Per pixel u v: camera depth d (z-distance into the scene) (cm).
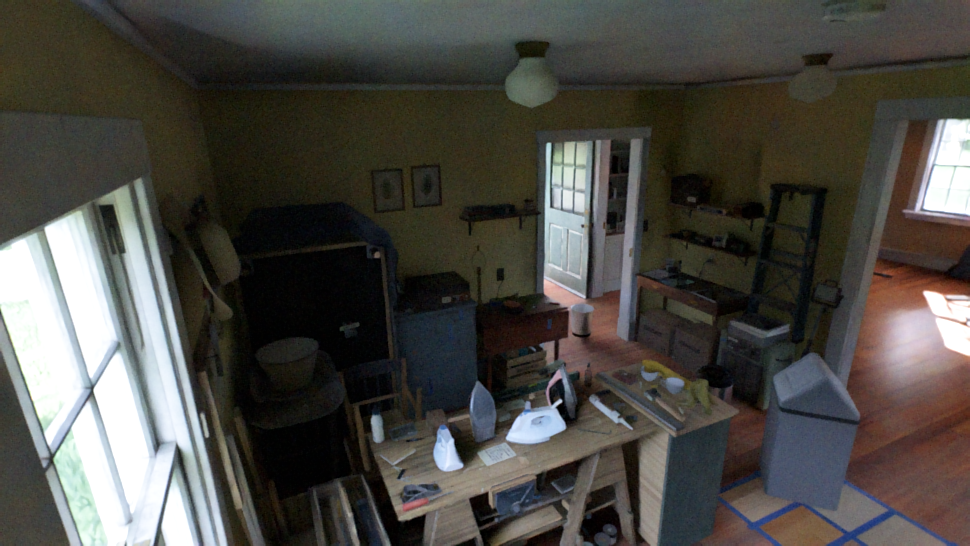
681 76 358.9
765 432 313.6
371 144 349.2
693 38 179.4
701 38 180.0
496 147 389.9
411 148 361.9
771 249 394.5
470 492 197.5
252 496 241.3
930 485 304.4
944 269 697.3
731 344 394.6
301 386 242.8
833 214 351.9
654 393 256.6
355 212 318.0
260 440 223.7
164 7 112.9
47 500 47.2
